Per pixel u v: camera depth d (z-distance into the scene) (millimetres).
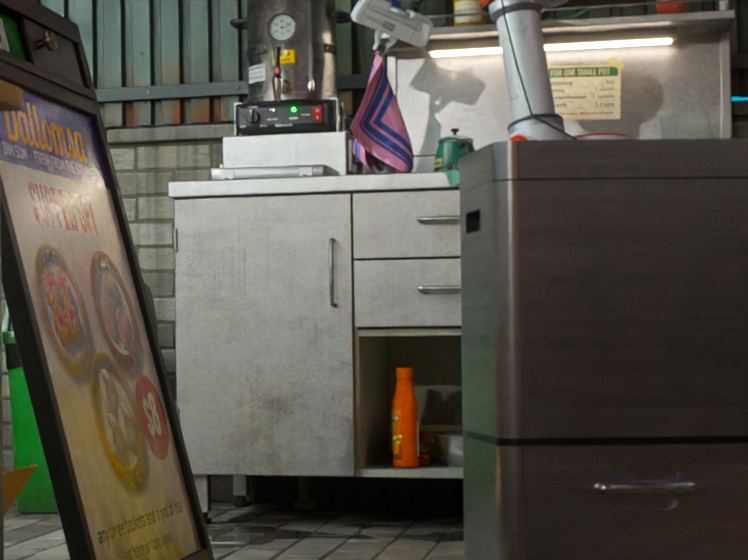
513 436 2336
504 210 2343
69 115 2477
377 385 4692
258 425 4435
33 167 2251
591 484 2331
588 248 2334
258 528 4428
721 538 2326
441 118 4859
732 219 2330
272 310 4425
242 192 4437
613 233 2333
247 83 5196
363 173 4914
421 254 4308
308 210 4397
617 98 4709
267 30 4710
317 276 4389
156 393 2523
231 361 4458
